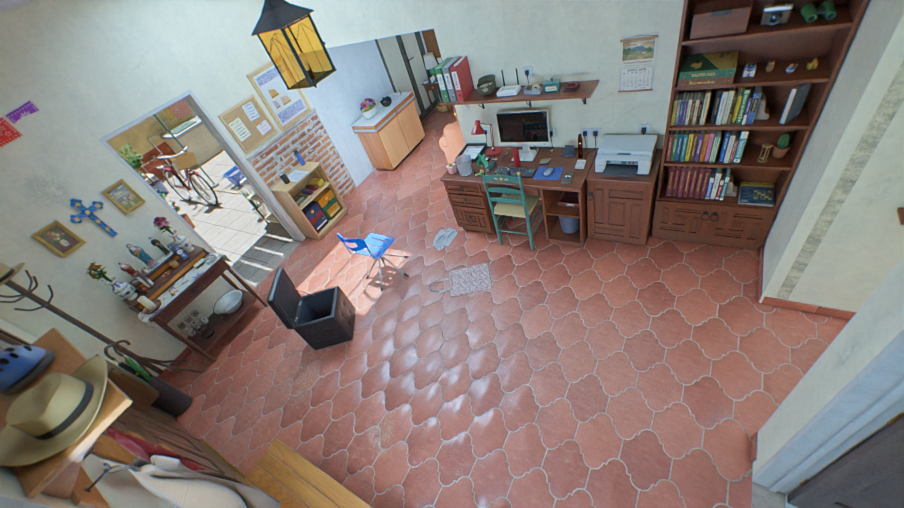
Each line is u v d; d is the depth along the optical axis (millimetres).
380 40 5662
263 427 3172
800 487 1831
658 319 2855
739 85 2299
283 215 4767
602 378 2663
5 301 2661
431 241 4292
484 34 3115
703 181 2872
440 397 2910
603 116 3134
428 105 6918
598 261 3409
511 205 3611
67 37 2917
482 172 3285
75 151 3068
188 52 3600
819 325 2505
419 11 3240
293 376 3473
